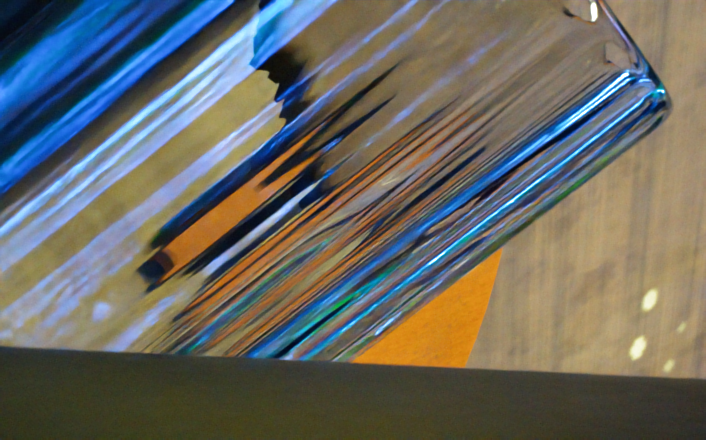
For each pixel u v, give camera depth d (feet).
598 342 1.199
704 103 1.076
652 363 1.249
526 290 1.121
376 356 1.043
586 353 1.201
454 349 1.071
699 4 1.012
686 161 1.107
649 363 1.247
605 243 1.126
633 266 1.158
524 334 1.153
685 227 1.155
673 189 1.121
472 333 1.069
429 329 1.049
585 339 1.189
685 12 1.011
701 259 1.189
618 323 1.195
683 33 1.023
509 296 1.117
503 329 1.138
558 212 1.082
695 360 1.273
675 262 1.177
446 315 1.049
